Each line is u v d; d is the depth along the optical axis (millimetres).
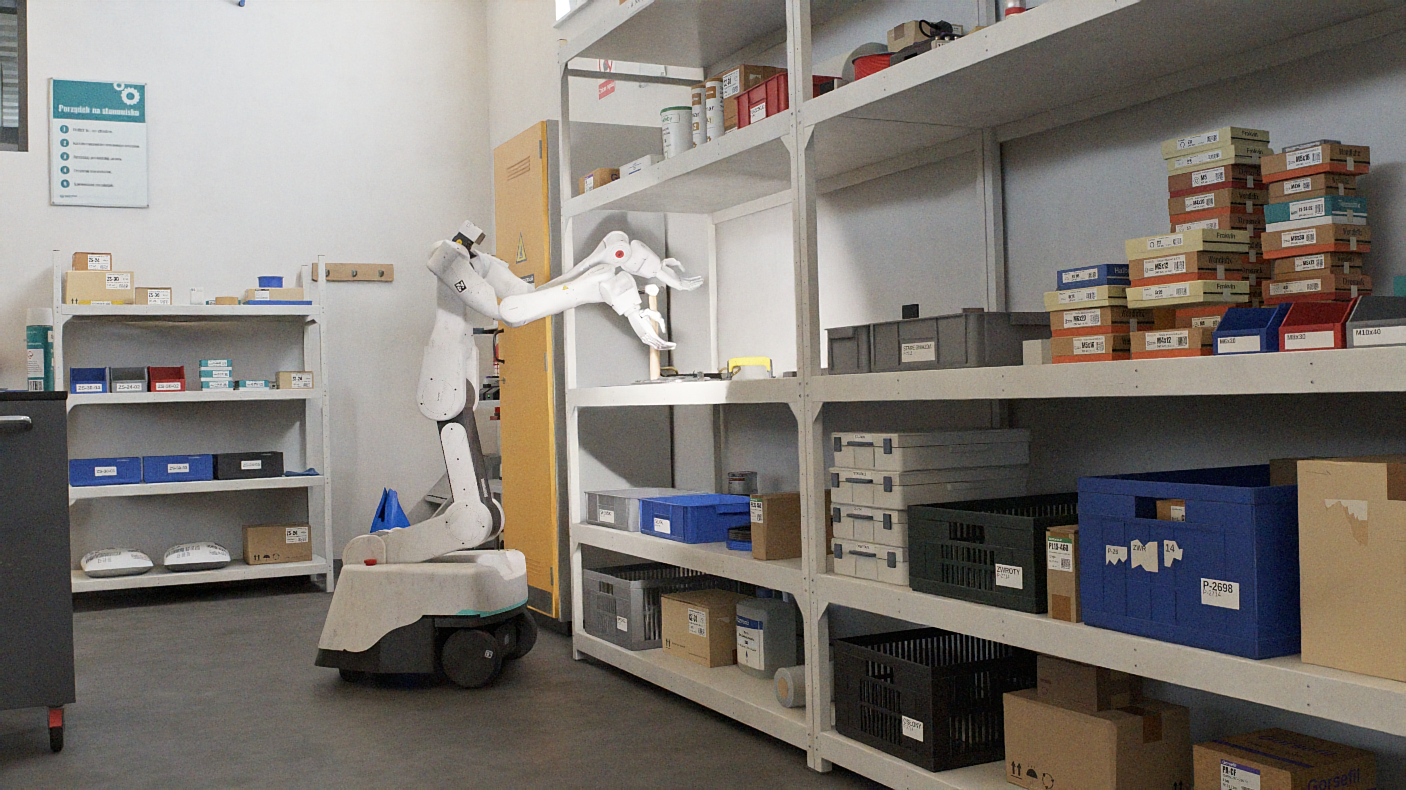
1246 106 2659
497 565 4434
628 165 4202
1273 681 1909
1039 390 2358
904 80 2707
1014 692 2624
